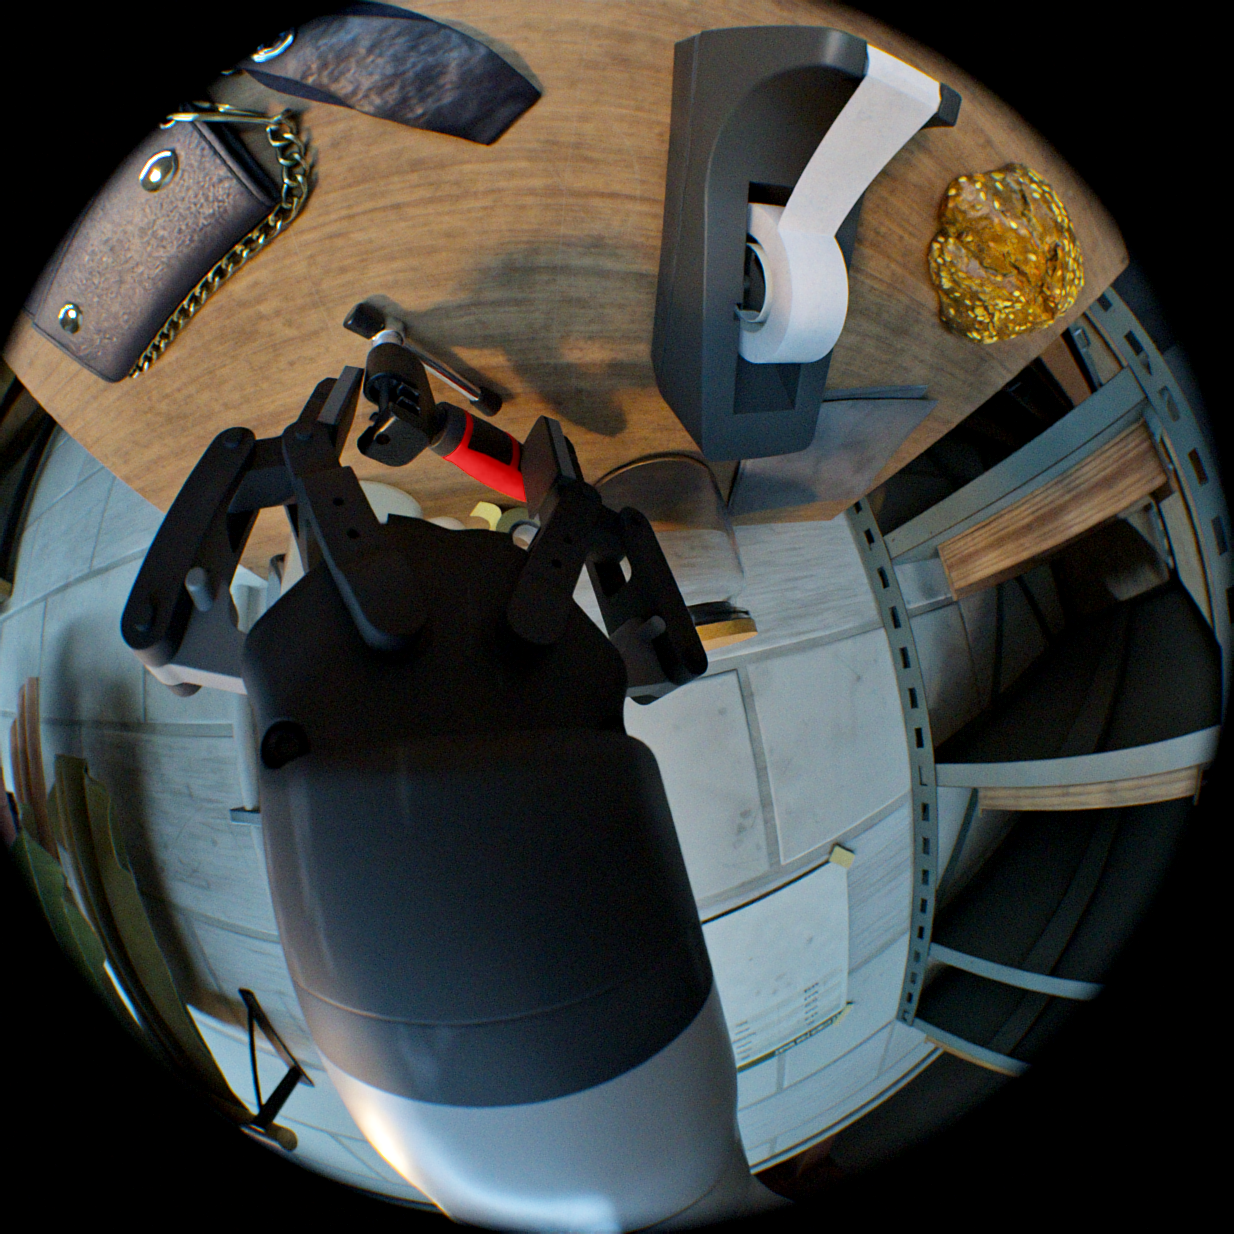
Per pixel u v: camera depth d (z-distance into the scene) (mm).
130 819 176
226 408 113
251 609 292
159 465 115
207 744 243
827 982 254
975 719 380
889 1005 238
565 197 81
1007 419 496
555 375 165
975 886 301
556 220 90
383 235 78
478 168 65
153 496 130
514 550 92
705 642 220
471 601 78
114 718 207
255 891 208
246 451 62
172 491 137
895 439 238
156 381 76
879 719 364
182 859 190
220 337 81
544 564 87
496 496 259
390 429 95
